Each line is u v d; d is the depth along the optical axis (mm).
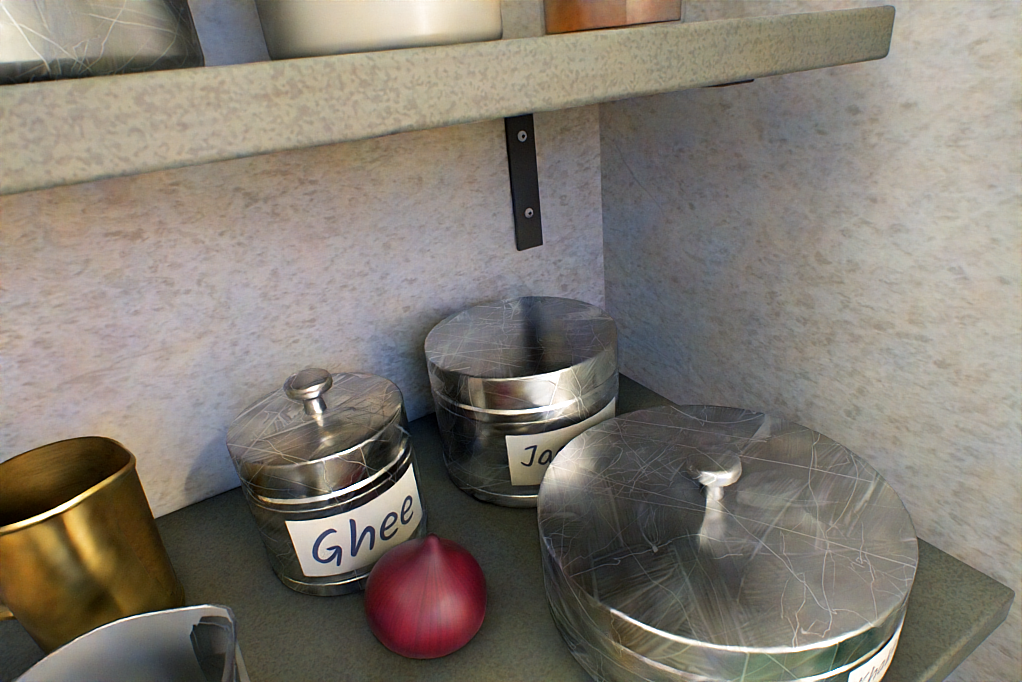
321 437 313
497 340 387
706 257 445
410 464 347
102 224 347
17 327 343
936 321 320
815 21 243
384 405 338
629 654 247
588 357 357
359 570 333
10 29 154
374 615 282
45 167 134
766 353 425
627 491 304
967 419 322
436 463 444
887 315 341
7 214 323
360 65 160
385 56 163
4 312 337
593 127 499
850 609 233
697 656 229
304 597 342
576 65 194
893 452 365
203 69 144
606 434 353
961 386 319
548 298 449
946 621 290
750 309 425
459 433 380
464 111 180
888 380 353
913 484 360
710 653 226
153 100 140
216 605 201
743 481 302
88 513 275
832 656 225
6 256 329
